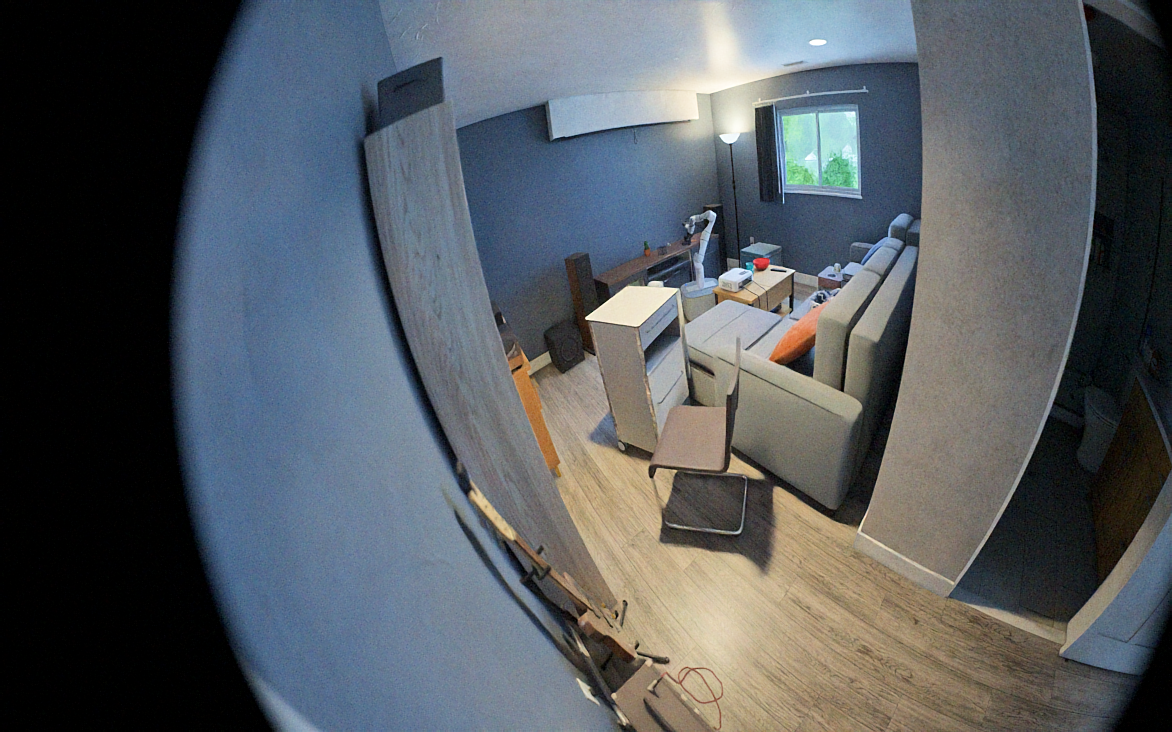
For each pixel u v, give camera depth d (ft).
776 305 10.225
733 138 13.078
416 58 2.676
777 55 8.255
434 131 1.663
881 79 8.001
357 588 0.383
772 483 5.882
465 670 0.739
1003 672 1.563
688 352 7.616
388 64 1.964
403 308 1.781
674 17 5.134
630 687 2.461
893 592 3.527
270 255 0.262
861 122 9.230
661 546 5.117
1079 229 1.077
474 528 2.034
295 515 0.227
